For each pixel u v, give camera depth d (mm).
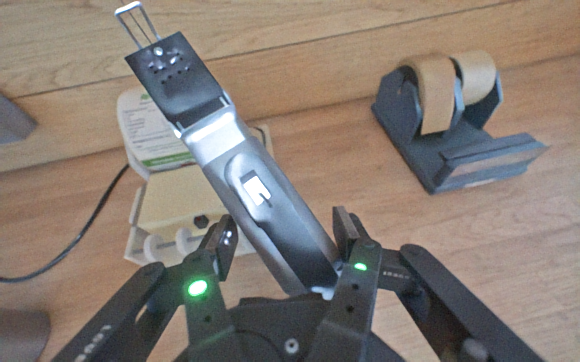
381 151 405
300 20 360
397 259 98
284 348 63
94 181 433
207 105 129
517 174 334
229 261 125
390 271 95
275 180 113
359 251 97
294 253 112
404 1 368
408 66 340
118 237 353
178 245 245
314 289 112
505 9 410
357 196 354
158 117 276
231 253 130
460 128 390
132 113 274
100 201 392
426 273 83
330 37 391
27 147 442
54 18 303
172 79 130
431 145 373
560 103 433
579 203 311
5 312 251
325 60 420
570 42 494
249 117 486
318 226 125
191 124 125
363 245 100
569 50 510
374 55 430
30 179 455
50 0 289
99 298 299
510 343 59
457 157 299
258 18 347
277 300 79
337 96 487
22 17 296
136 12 314
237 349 56
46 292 311
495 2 397
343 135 440
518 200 323
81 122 423
